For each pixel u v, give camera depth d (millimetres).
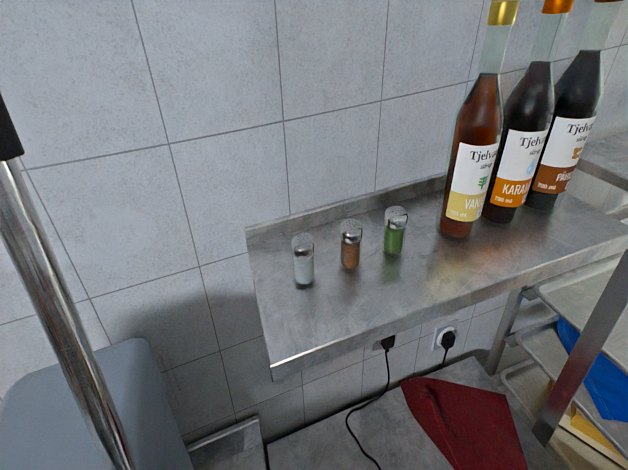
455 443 855
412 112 615
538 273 529
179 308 638
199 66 468
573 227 586
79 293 559
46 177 469
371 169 642
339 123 576
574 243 555
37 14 394
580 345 744
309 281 519
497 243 568
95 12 408
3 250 494
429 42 566
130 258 561
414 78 586
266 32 476
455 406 936
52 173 469
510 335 962
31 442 398
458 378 998
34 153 452
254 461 848
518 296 883
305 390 891
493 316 1038
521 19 605
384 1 512
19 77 414
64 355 242
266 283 534
